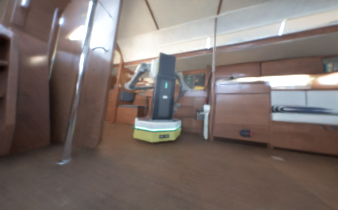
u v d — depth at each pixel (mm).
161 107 878
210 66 1652
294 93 1123
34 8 777
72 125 492
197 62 1535
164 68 928
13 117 445
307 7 899
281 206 301
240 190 355
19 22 711
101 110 595
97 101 616
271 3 921
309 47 1112
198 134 1146
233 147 783
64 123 702
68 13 878
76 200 287
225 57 1363
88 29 537
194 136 1050
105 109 609
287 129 756
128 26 1286
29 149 573
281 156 661
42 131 643
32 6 768
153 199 302
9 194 294
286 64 1325
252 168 500
